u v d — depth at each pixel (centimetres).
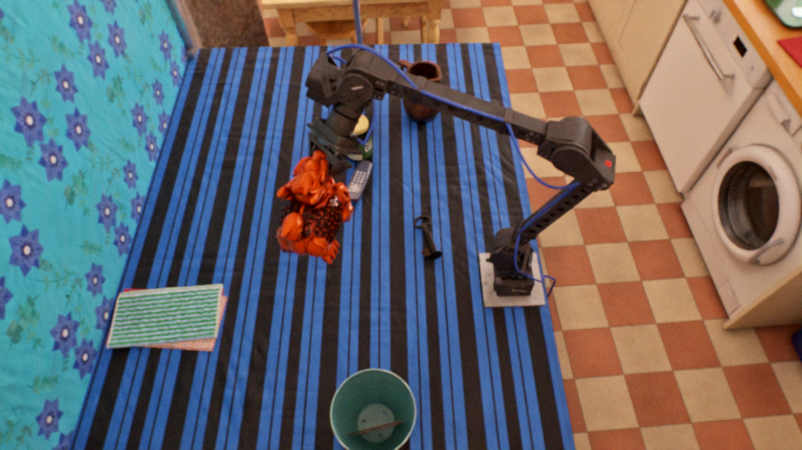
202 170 162.3
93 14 132.1
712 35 209.9
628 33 279.3
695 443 192.6
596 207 250.6
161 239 148.6
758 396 201.8
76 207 123.4
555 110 285.8
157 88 166.4
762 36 180.1
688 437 193.7
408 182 159.5
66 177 120.0
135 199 151.0
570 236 241.7
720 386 204.0
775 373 206.7
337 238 148.7
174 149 167.0
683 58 231.0
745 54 191.1
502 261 126.5
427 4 226.2
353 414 120.4
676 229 243.7
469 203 155.2
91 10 131.2
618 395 202.2
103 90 135.9
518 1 339.6
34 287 108.6
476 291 139.6
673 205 251.1
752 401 200.8
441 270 143.0
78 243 123.9
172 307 135.6
